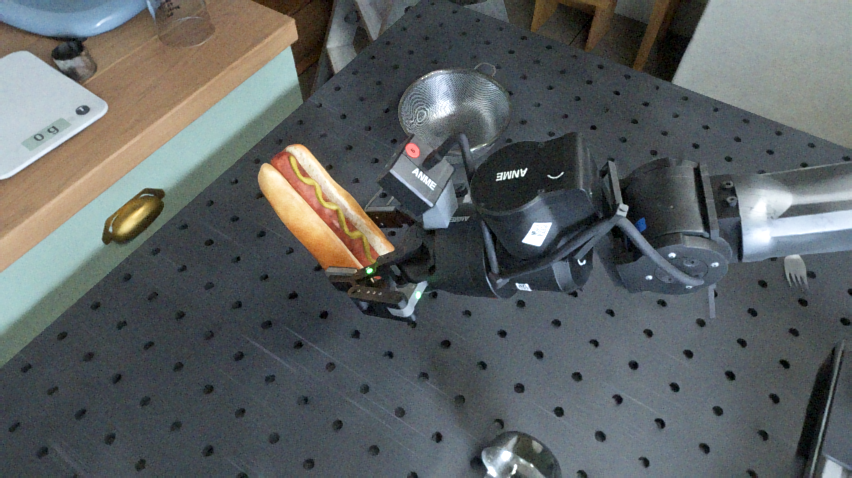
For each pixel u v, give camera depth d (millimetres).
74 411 645
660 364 678
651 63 2272
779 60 1604
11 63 818
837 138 1666
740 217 326
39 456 623
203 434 630
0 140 728
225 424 637
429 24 1072
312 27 2236
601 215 342
